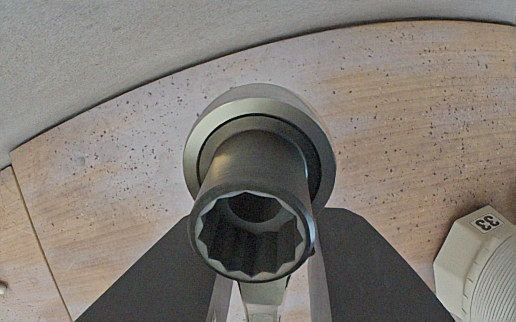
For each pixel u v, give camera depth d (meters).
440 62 0.135
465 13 0.101
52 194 0.276
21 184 0.283
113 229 0.269
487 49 0.108
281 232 0.056
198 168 0.068
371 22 0.152
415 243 0.190
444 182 0.166
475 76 0.124
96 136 0.242
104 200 0.261
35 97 0.175
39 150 0.263
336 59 0.166
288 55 0.176
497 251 0.117
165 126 0.223
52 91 0.176
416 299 0.051
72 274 0.301
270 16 0.140
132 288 0.076
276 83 0.187
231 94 0.057
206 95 0.205
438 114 0.151
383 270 0.060
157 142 0.229
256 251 0.057
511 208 0.144
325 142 0.053
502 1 0.060
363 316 0.053
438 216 0.177
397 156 0.175
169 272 0.077
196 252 0.052
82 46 0.130
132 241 0.267
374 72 0.159
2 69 0.121
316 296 0.076
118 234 0.269
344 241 0.071
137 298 0.072
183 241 0.086
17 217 0.362
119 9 0.105
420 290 0.053
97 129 0.240
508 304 0.097
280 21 0.149
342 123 0.182
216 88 0.201
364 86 0.166
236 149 0.051
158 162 0.235
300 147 0.056
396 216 0.190
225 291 0.087
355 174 0.191
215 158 0.057
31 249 0.373
